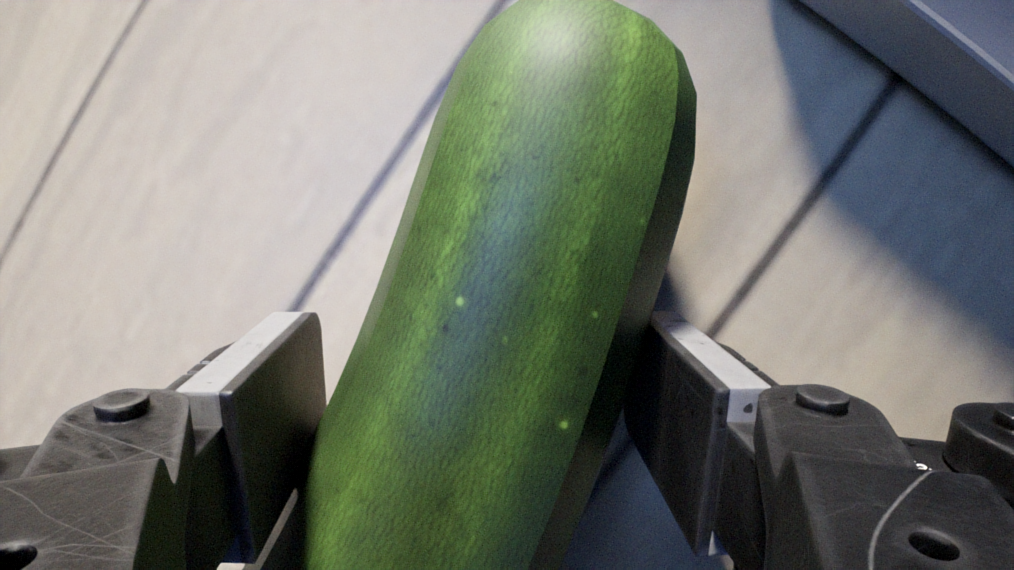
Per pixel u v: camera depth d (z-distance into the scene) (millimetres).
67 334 128
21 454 55
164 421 52
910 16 82
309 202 118
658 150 71
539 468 74
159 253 124
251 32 118
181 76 121
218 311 122
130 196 124
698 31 105
